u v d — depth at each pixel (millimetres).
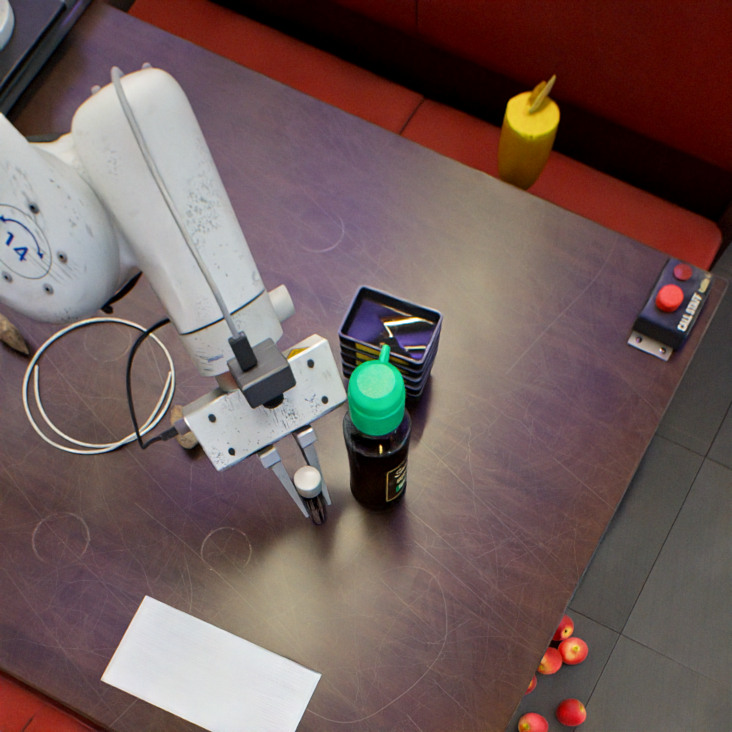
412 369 447
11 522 483
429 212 532
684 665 1212
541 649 464
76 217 236
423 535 480
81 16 570
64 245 237
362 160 542
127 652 463
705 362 1328
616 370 505
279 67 904
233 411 365
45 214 228
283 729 453
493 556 477
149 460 492
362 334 452
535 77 790
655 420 497
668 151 827
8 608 470
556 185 866
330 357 366
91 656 464
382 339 451
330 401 387
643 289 518
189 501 486
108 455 493
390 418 352
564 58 752
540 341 510
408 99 899
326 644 465
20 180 218
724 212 843
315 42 929
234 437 377
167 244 278
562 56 751
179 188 263
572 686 1204
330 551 478
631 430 496
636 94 749
